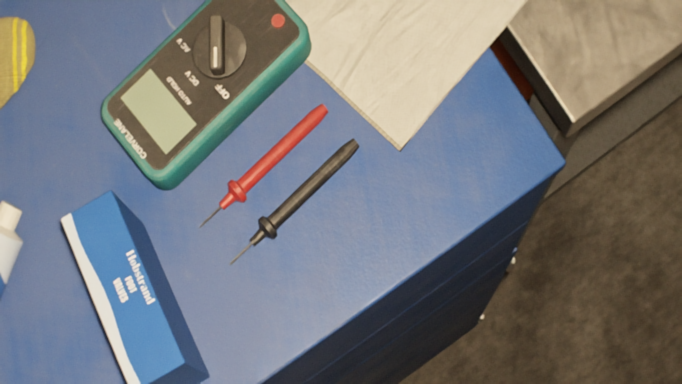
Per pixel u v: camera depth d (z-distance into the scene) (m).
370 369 1.072
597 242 1.613
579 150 1.447
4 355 0.708
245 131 0.741
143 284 0.624
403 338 1.016
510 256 1.002
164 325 0.617
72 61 0.765
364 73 0.744
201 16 0.727
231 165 0.735
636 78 0.738
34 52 0.766
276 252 0.717
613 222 1.619
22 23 0.767
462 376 1.571
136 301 0.621
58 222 0.732
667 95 1.461
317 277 0.711
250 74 0.713
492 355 1.577
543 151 0.725
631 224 1.617
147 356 0.612
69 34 0.771
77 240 0.634
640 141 1.652
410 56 0.746
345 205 0.723
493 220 0.726
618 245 1.609
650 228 1.613
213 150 0.732
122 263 0.628
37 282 0.721
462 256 0.788
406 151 0.730
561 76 0.738
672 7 0.748
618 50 0.741
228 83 0.712
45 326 0.712
